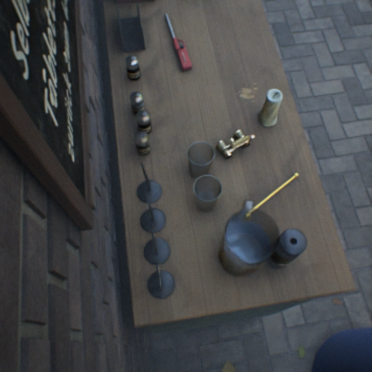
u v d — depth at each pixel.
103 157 1.020
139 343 1.285
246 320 1.753
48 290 0.445
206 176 1.045
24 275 0.376
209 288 0.932
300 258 0.963
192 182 1.047
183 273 0.946
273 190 1.039
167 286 0.925
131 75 1.161
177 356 1.693
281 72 1.204
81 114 0.679
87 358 0.563
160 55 1.231
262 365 1.678
